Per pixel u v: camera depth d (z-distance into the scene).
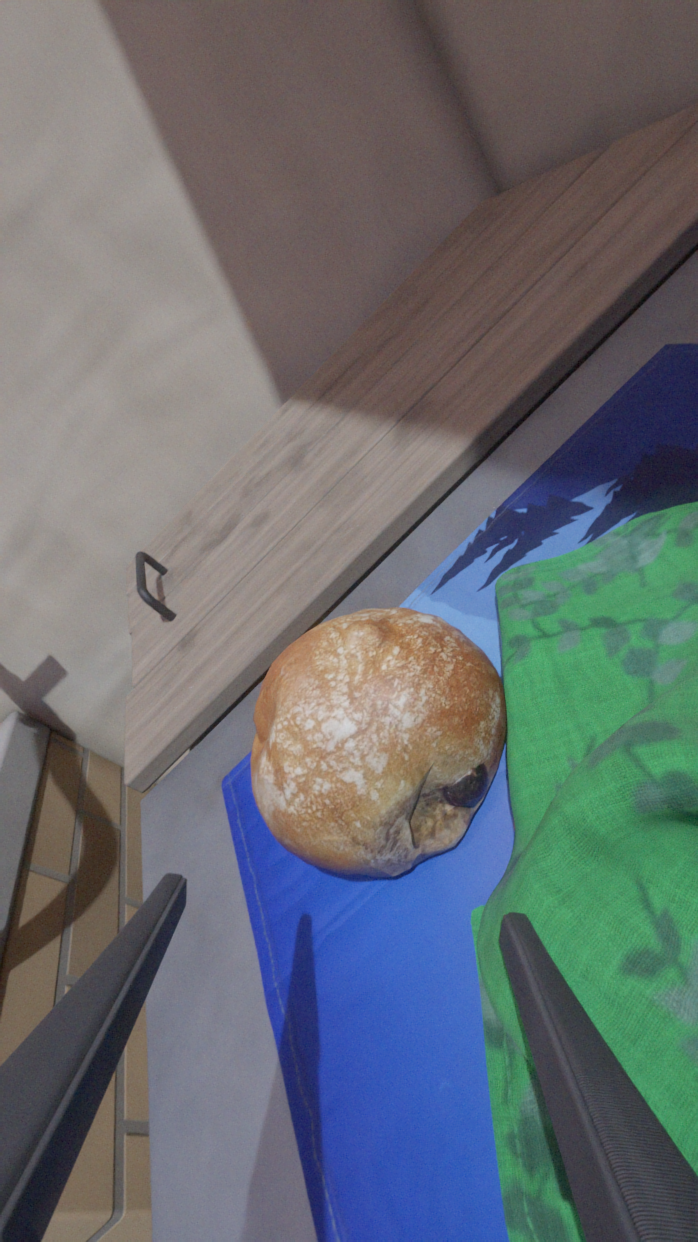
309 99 0.571
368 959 0.167
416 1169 0.128
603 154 0.450
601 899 0.110
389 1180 0.130
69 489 0.647
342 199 0.620
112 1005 0.079
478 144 0.644
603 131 0.518
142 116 0.531
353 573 0.310
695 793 0.099
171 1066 0.191
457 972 0.149
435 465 0.308
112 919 0.593
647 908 0.109
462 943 0.152
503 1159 0.112
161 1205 0.163
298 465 0.466
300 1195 0.141
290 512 0.410
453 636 0.181
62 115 0.511
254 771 0.187
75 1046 0.072
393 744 0.155
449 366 0.386
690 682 0.124
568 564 0.209
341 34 0.558
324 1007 0.167
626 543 0.198
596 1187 0.064
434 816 0.166
